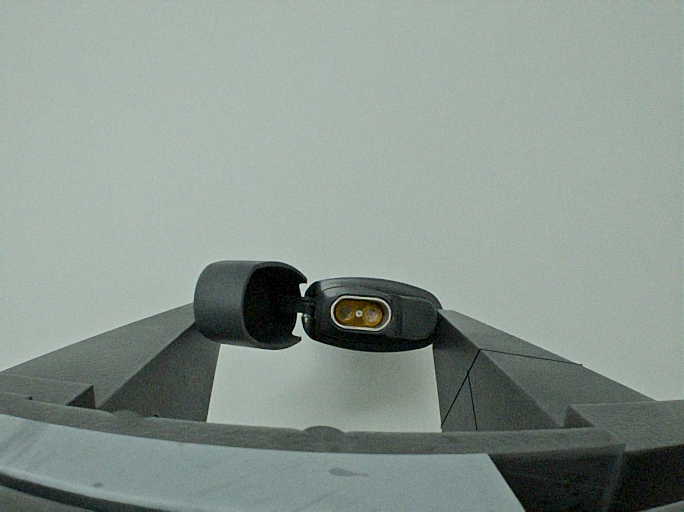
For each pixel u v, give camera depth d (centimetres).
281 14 18.1
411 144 18.6
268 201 18.3
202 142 18.1
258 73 18.1
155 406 7.2
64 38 17.3
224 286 9.0
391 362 18.8
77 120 17.6
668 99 19.6
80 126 17.6
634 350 19.6
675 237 19.7
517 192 19.0
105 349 7.3
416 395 18.9
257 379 18.5
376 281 12.8
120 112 17.7
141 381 6.5
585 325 19.4
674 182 19.6
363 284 12.8
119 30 17.5
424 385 18.9
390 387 18.8
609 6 19.2
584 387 6.7
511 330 19.1
